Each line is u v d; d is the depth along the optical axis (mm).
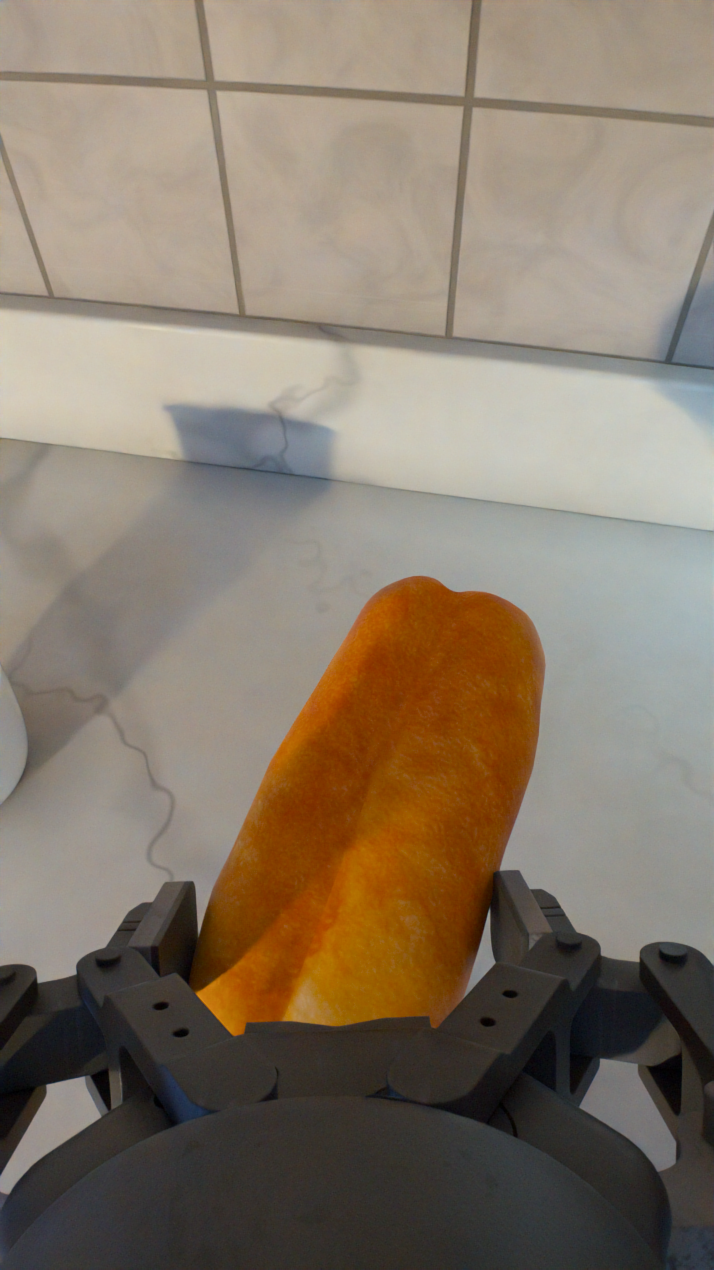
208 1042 115
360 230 343
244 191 339
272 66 298
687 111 282
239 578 406
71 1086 269
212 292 382
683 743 347
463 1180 64
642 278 335
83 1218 65
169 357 401
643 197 309
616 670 371
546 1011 122
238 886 184
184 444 448
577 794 333
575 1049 147
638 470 400
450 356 370
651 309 345
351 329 383
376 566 411
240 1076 103
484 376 374
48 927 302
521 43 276
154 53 301
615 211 316
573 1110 106
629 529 425
